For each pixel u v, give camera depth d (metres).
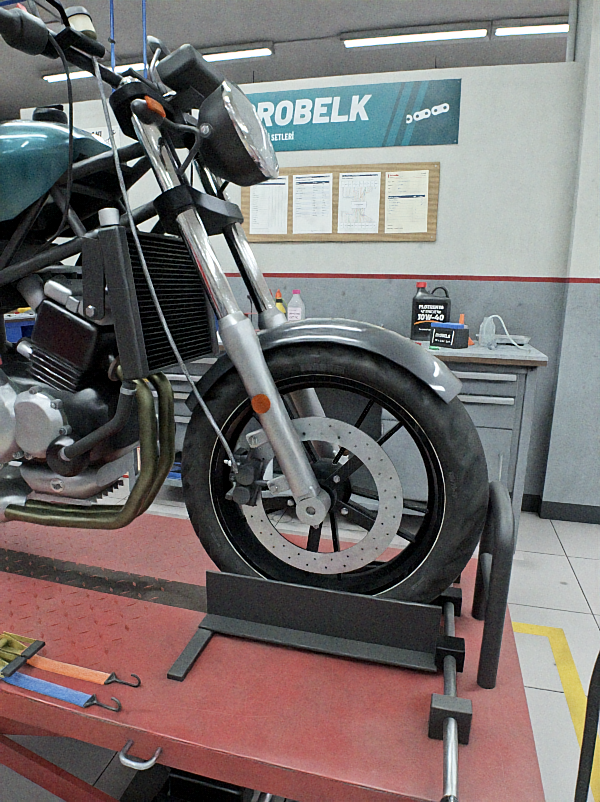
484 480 0.889
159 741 0.776
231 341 0.845
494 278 2.581
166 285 0.977
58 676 0.883
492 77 2.393
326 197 2.700
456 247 2.597
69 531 1.415
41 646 0.918
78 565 1.244
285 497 0.953
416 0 3.789
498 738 0.770
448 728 0.736
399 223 2.634
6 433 0.975
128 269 0.841
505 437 2.216
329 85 2.588
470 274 2.606
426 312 2.558
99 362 0.988
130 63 4.873
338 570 0.956
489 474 2.266
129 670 0.905
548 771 1.247
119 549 1.326
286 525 2.593
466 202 2.541
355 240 2.709
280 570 1.040
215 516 1.024
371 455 0.894
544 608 1.923
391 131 2.557
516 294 2.569
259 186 2.778
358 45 4.415
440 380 0.848
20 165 0.852
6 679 0.866
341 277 2.776
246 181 0.894
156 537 1.394
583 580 2.110
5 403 0.967
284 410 0.873
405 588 0.942
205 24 4.218
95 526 1.066
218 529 1.025
